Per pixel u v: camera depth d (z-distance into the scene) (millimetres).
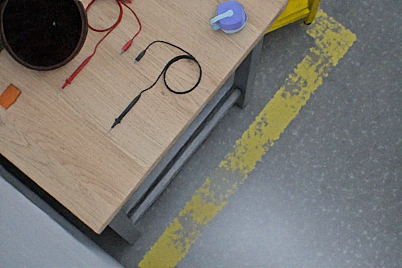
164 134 1760
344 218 2577
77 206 1725
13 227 841
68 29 1803
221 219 2578
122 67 1795
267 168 2615
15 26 1774
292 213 2581
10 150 1753
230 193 2597
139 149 1753
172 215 2582
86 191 1732
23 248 722
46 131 1763
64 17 1801
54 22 1810
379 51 2704
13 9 1752
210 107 2455
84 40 1718
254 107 2662
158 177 2432
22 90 1784
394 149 2627
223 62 1797
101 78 1790
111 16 1823
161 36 1811
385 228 2569
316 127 2645
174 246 2559
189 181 2606
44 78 1790
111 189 1733
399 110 2657
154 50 1804
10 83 1788
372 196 2592
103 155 1750
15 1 1745
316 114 2655
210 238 2564
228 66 1795
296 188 2600
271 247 2557
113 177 1739
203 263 2547
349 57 2699
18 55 1743
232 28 1768
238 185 2603
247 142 2635
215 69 1793
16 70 1795
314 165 2616
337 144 2632
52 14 1803
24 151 1753
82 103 1777
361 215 2579
